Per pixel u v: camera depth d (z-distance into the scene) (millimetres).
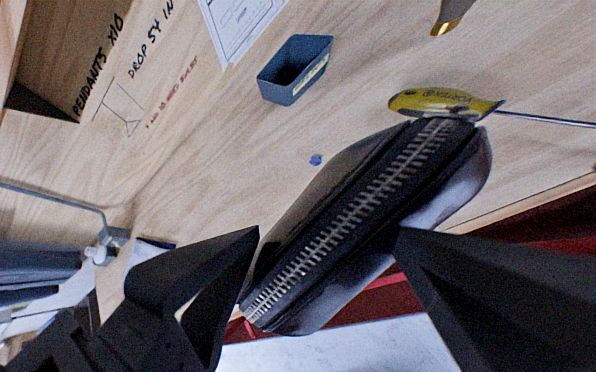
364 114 301
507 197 204
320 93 352
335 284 61
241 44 434
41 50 323
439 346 284
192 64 430
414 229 51
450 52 252
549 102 198
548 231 563
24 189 520
